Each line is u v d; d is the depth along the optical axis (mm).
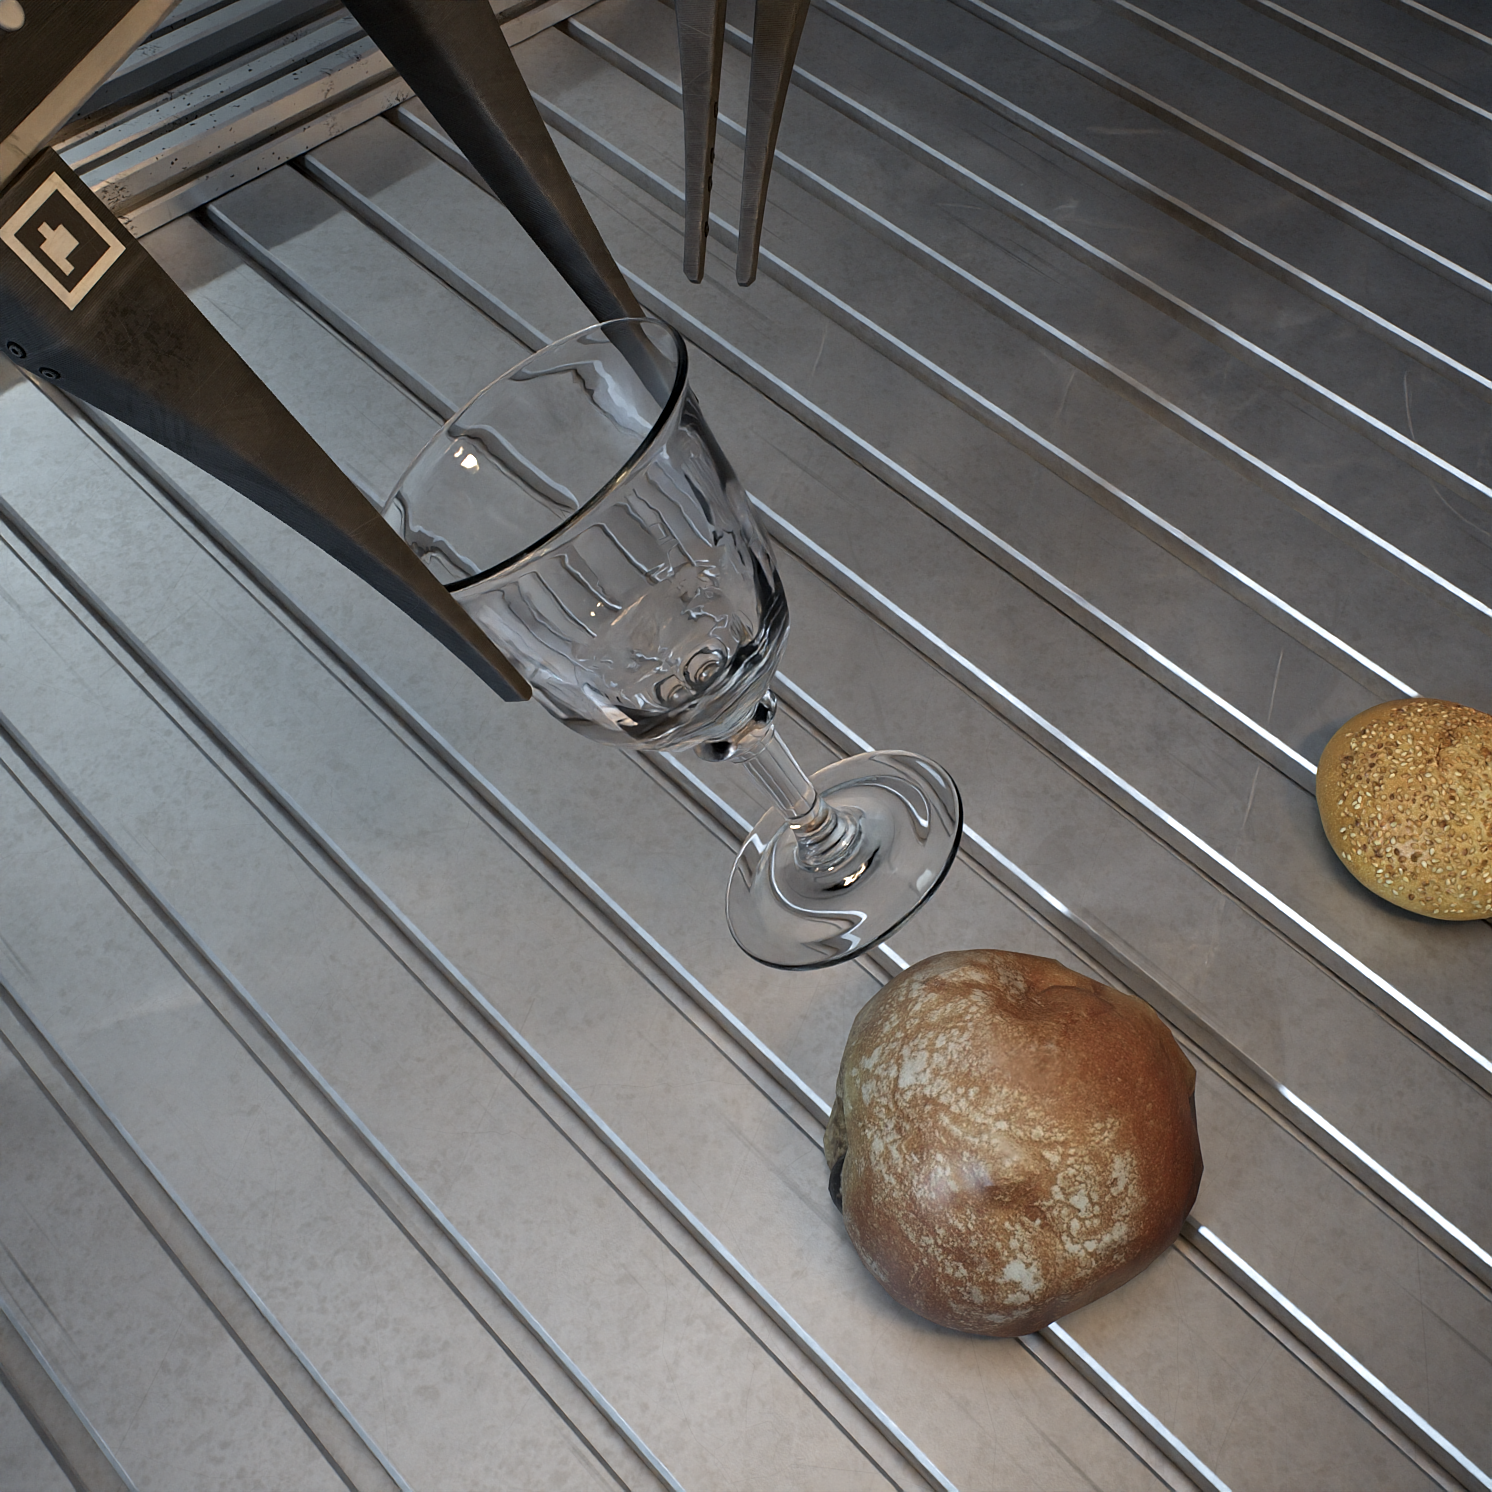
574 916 537
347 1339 462
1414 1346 462
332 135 760
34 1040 525
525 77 790
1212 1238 480
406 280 709
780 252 720
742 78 790
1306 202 741
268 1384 455
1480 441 658
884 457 653
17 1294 469
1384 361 684
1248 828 557
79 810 564
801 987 523
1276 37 811
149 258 310
